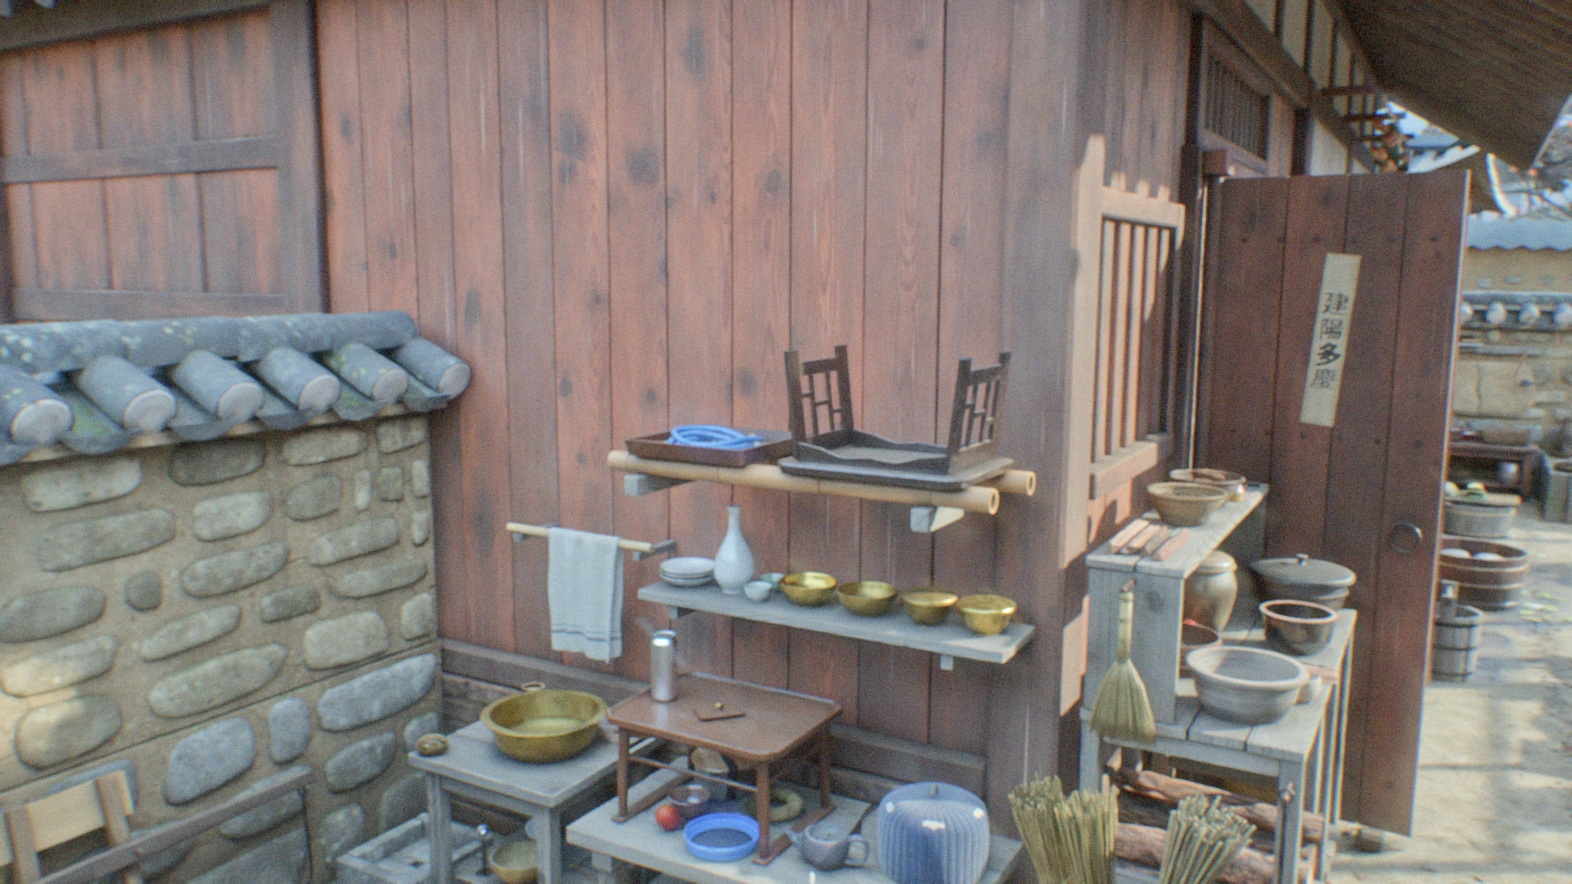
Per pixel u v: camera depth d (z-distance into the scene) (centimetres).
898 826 261.2
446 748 318.9
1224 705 268.7
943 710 301.5
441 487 382.7
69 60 461.5
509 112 349.2
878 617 283.2
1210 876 237.5
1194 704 282.1
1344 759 381.4
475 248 362.4
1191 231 382.5
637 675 350.8
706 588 308.1
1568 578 706.1
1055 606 276.0
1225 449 392.7
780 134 304.6
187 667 304.3
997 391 263.8
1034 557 277.3
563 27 335.3
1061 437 270.4
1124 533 284.8
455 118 360.1
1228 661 287.1
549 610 365.5
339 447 338.3
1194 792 299.5
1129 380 340.1
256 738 322.5
